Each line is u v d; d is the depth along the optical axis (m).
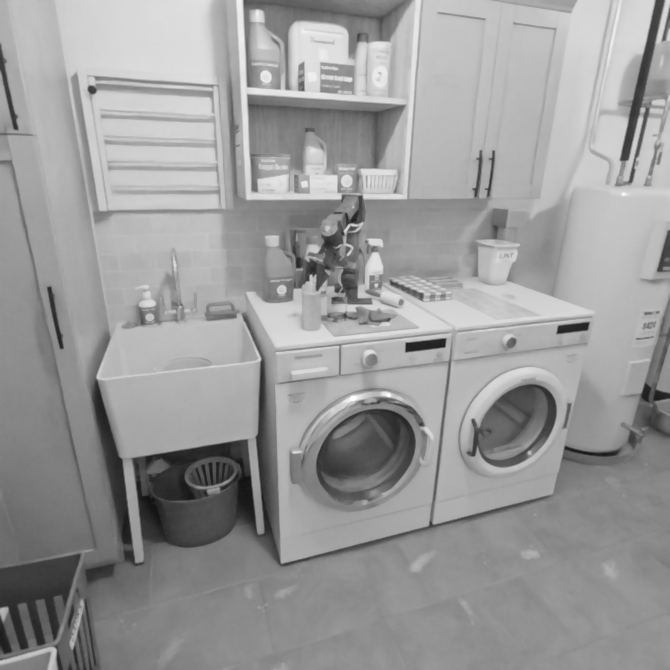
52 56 1.470
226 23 1.785
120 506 1.859
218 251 2.069
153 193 1.895
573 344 1.916
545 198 2.552
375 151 2.135
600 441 2.488
